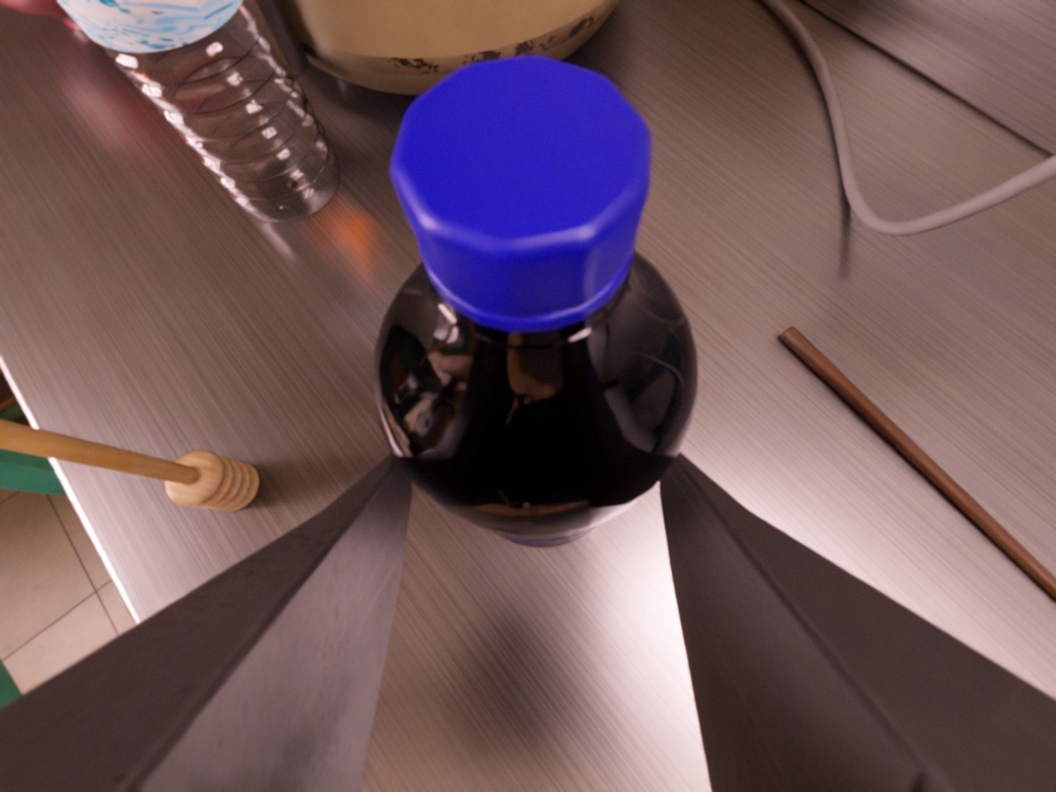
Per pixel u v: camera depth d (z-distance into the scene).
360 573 0.078
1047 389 0.210
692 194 0.247
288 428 0.203
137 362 0.214
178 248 0.235
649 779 0.161
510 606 0.179
